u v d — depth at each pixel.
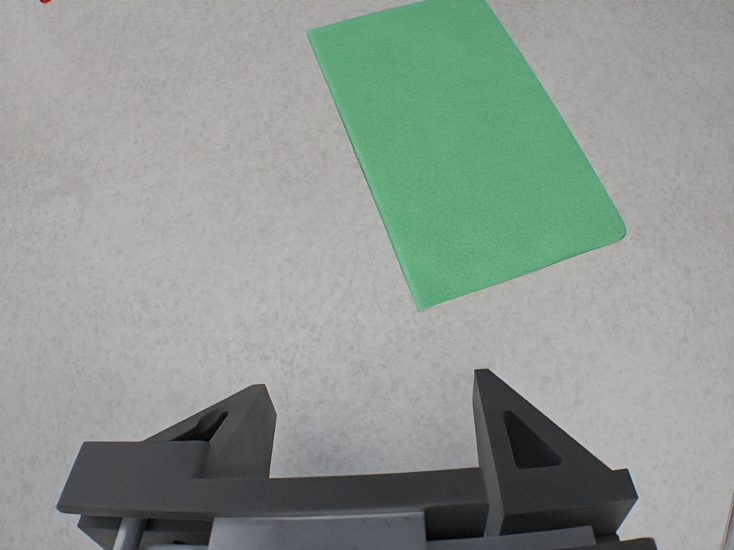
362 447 0.232
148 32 0.331
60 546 0.218
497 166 0.278
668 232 0.264
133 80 0.315
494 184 0.274
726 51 0.311
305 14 0.329
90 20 0.340
